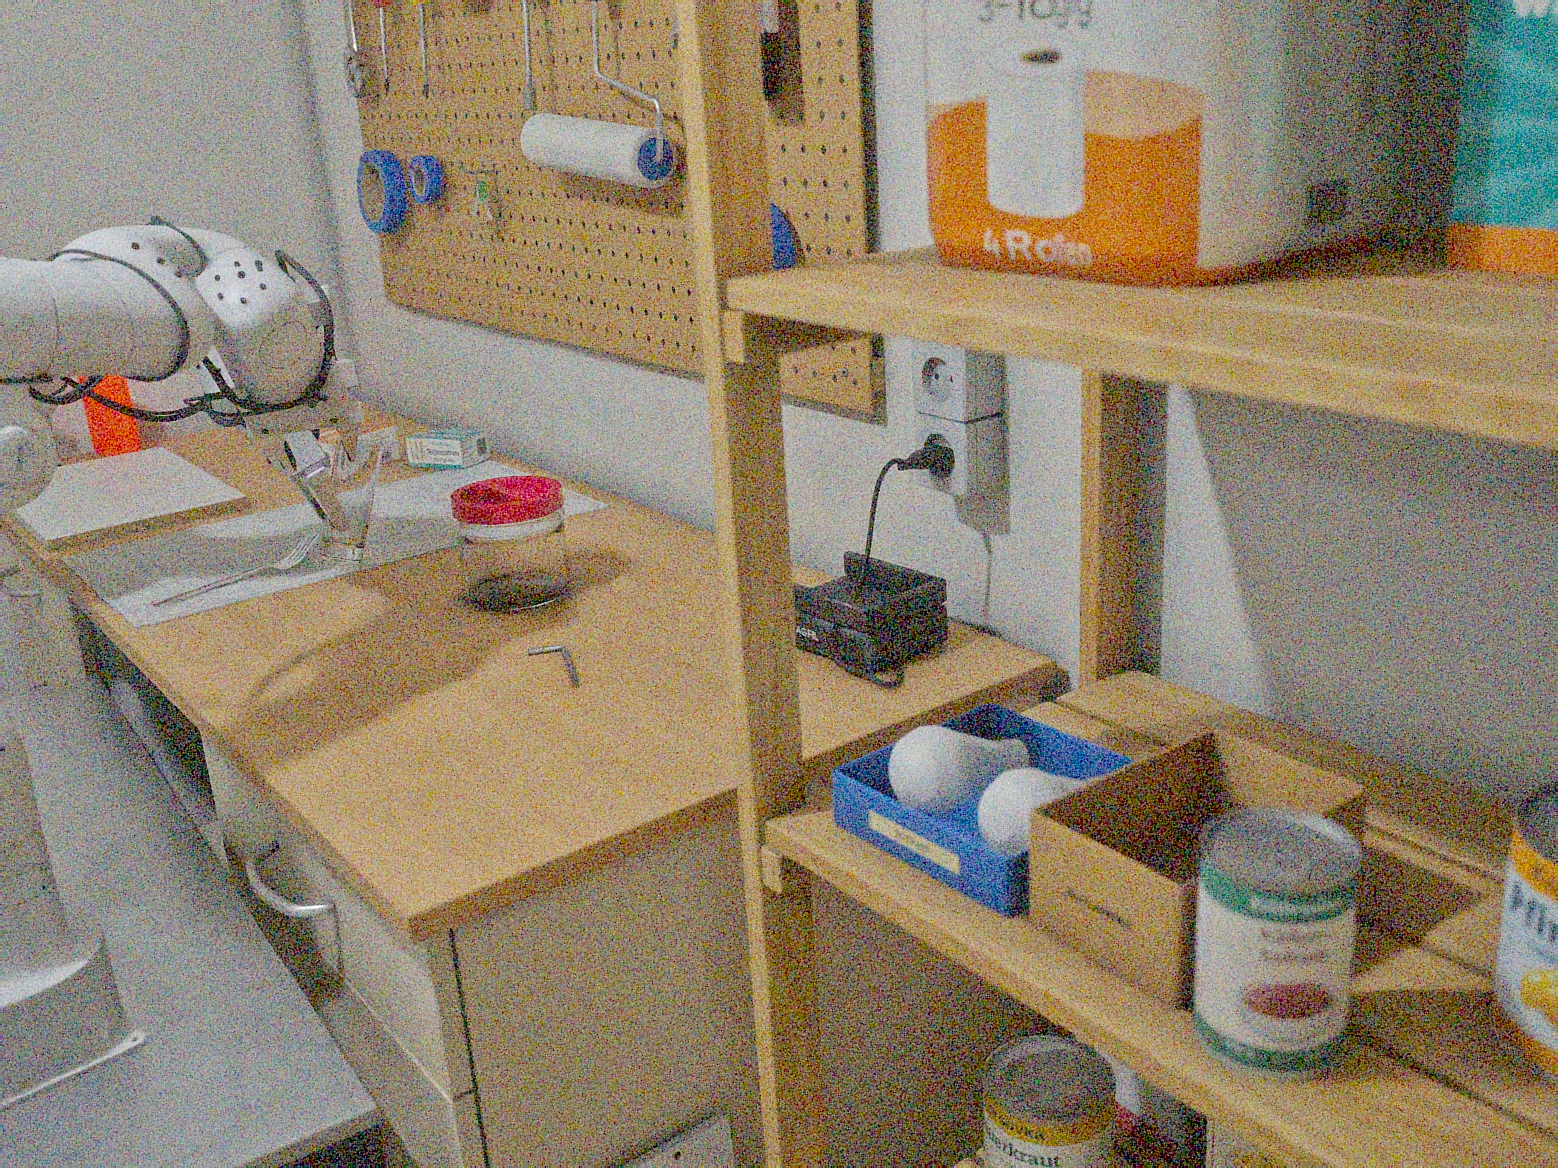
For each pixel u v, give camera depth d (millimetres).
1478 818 951
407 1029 1075
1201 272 755
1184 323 671
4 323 972
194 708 1297
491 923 1016
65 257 1084
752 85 865
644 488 1804
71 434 2234
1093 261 782
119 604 1558
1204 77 719
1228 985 727
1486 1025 760
